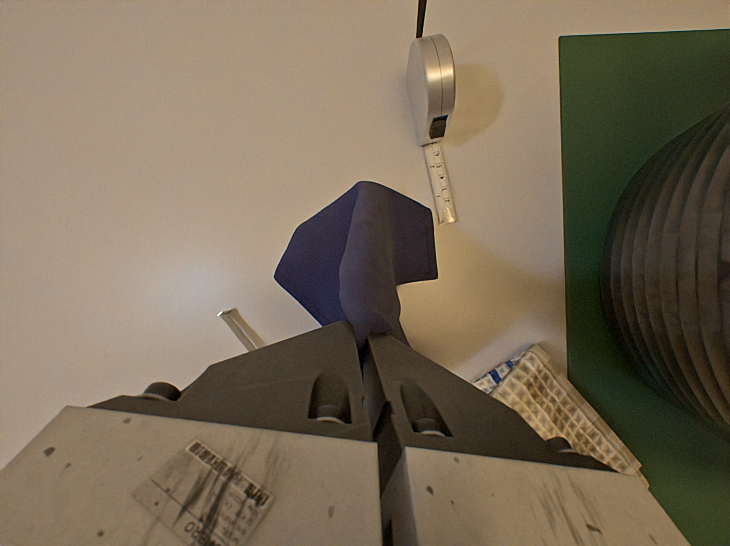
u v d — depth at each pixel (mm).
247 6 260
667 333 178
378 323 103
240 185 261
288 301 260
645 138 252
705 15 254
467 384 78
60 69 263
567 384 237
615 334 237
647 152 252
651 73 252
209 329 261
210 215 261
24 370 264
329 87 259
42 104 264
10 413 265
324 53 259
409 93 249
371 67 259
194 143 261
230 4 261
